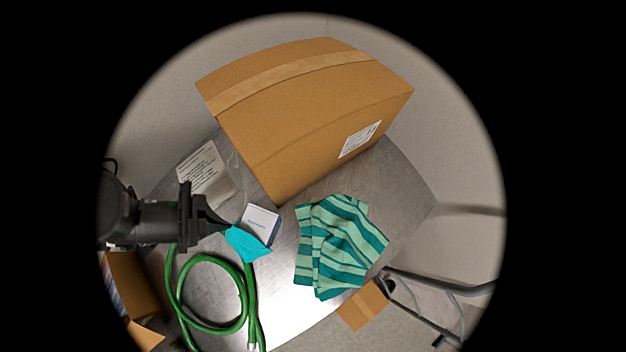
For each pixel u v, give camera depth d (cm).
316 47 19.1
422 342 102.2
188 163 36.8
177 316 30.4
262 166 15.9
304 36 24.5
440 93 17.9
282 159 17.3
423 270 68.4
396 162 37.2
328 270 31.8
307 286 32.5
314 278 32.1
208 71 21.8
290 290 32.4
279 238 34.1
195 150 37.6
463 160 23.4
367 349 104.1
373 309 81.9
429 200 35.7
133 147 21.7
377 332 106.8
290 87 16.7
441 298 109.7
